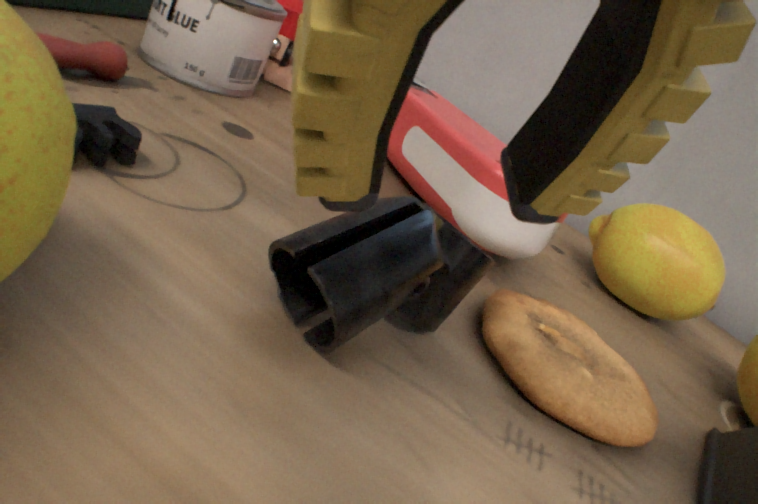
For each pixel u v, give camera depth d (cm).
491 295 23.6
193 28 29.3
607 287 34.9
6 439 9.4
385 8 7.5
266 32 31.5
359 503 12.3
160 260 16.4
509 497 14.7
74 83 24.0
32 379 10.8
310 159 10.6
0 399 10.0
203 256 17.7
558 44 43.1
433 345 19.8
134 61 30.2
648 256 31.4
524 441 17.3
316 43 8.0
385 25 7.9
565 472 16.9
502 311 22.0
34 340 11.6
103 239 15.8
